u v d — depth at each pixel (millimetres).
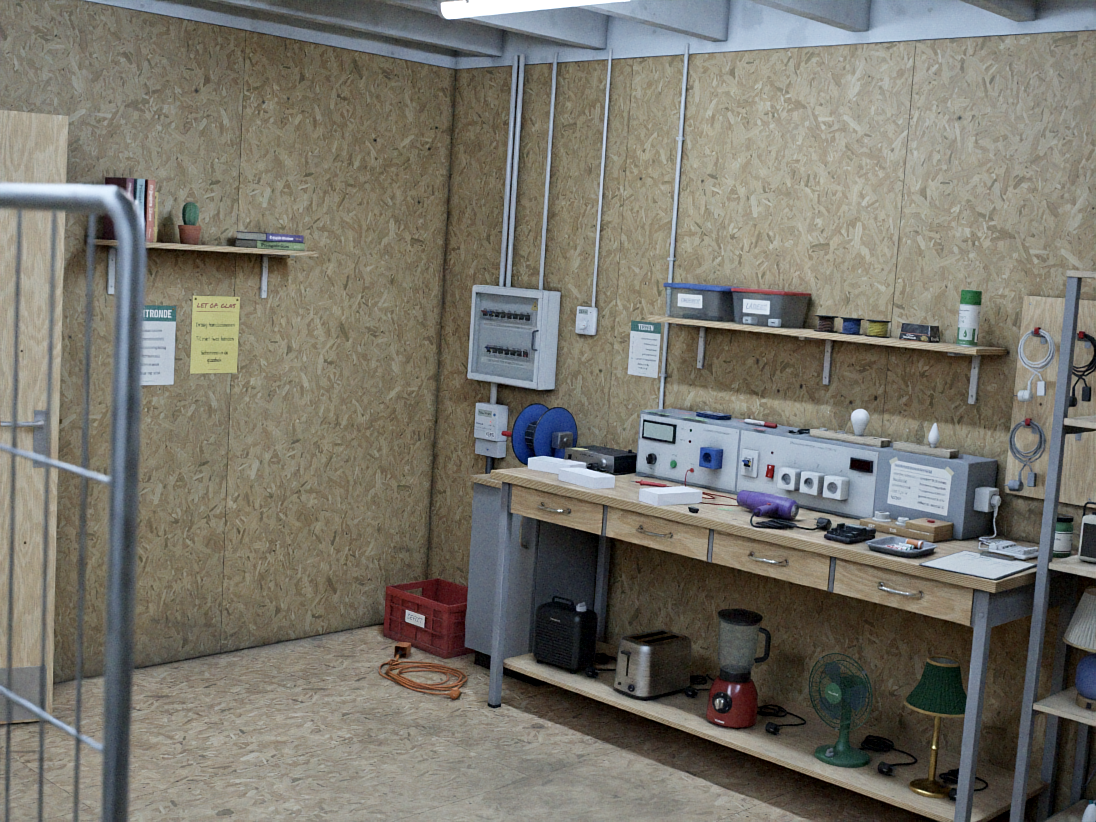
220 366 5419
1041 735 4338
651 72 5337
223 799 4144
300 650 5705
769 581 5036
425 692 5255
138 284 1048
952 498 4302
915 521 4282
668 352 5325
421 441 6216
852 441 4571
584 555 5545
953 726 4547
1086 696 3842
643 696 4794
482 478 5495
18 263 1181
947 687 4029
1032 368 4310
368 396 5968
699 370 5225
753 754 4378
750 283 5051
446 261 6178
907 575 3950
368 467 6016
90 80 4892
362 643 5864
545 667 5116
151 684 5149
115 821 1090
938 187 4523
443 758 4603
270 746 4604
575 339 5656
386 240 5936
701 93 5175
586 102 5573
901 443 4450
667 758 4738
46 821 3900
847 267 4769
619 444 5511
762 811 4325
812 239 4863
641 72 5371
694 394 5245
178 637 5431
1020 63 4315
